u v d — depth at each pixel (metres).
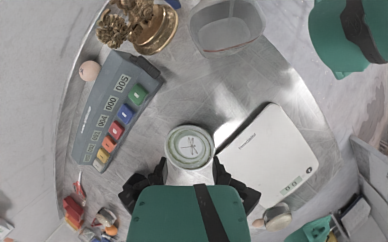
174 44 0.233
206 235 0.072
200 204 0.100
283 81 0.214
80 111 0.310
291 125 0.212
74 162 0.377
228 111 0.245
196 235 0.072
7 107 0.124
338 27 0.104
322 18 0.132
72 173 0.403
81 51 0.208
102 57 0.262
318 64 0.876
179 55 0.236
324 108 0.953
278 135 0.221
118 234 0.473
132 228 0.077
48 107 0.276
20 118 0.178
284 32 0.885
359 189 0.984
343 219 0.905
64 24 0.177
